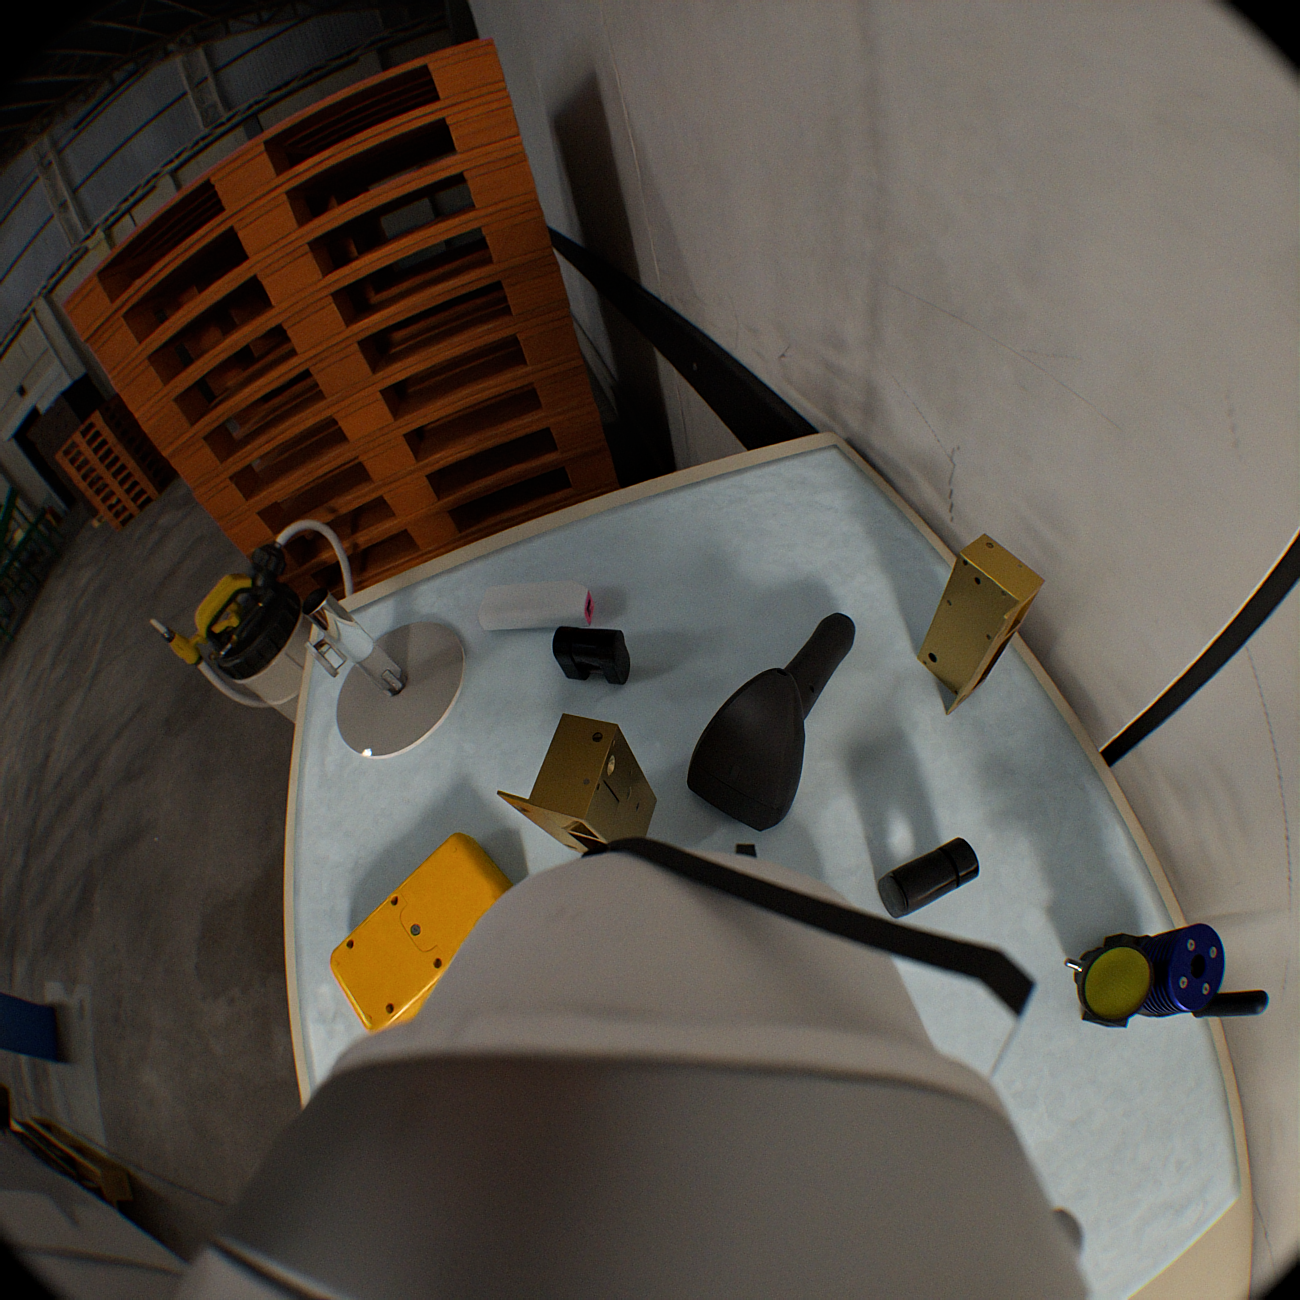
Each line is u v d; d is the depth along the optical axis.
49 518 8.771
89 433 3.151
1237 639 0.164
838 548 0.414
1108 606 0.257
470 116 0.620
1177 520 0.182
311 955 0.287
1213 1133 0.094
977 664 0.263
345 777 0.370
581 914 0.060
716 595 0.407
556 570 0.456
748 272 0.566
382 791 0.357
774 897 0.056
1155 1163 0.106
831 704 0.336
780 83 0.279
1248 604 0.152
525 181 0.780
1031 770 0.280
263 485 1.170
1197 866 0.199
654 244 0.863
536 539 0.487
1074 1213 0.111
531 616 0.403
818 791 0.305
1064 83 0.087
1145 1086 0.144
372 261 0.810
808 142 0.310
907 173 0.241
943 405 0.352
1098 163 0.111
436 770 0.360
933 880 0.218
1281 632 0.127
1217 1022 0.142
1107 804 0.252
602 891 0.065
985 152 0.171
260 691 1.050
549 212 2.171
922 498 0.438
